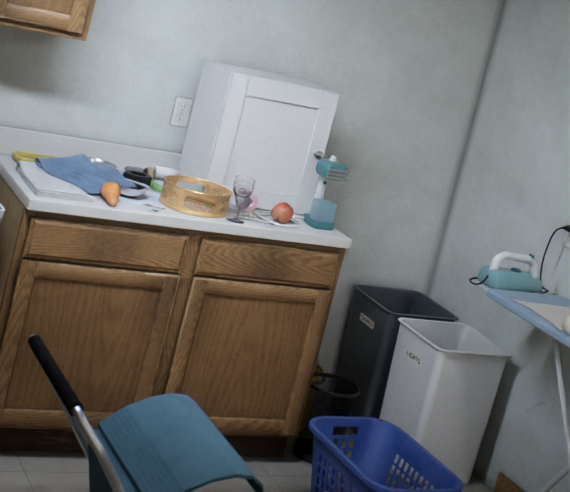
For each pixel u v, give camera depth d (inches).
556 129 197.40
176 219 167.03
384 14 205.37
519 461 190.32
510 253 182.09
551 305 176.57
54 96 181.70
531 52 206.80
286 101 183.96
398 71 208.67
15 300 158.90
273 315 177.62
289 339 179.61
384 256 214.20
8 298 159.27
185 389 173.13
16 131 179.29
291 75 199.34
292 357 180.41
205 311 172.36
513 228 202.25
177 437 98.68
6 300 159.20
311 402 186.62
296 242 176.53
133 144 188.84
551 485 170.60
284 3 196.41
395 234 214.43
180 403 104.43
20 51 178.15
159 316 168.87
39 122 181.36
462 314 209.94
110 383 167.59
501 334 199.86
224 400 176.39
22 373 161.46
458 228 215.56
